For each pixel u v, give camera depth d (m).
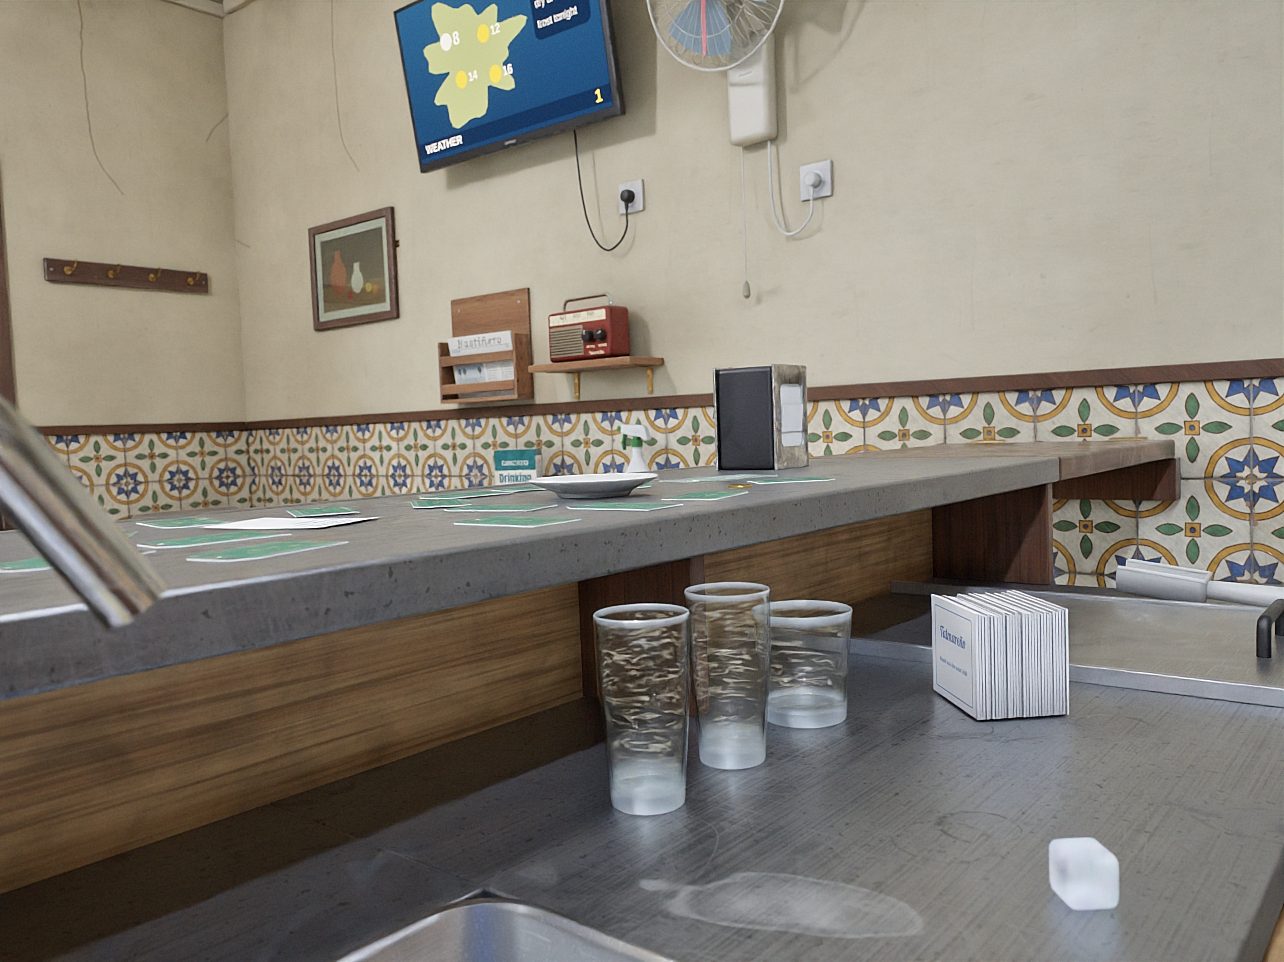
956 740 0.763
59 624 0.418
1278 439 1.890
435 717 0.798
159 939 0.503
